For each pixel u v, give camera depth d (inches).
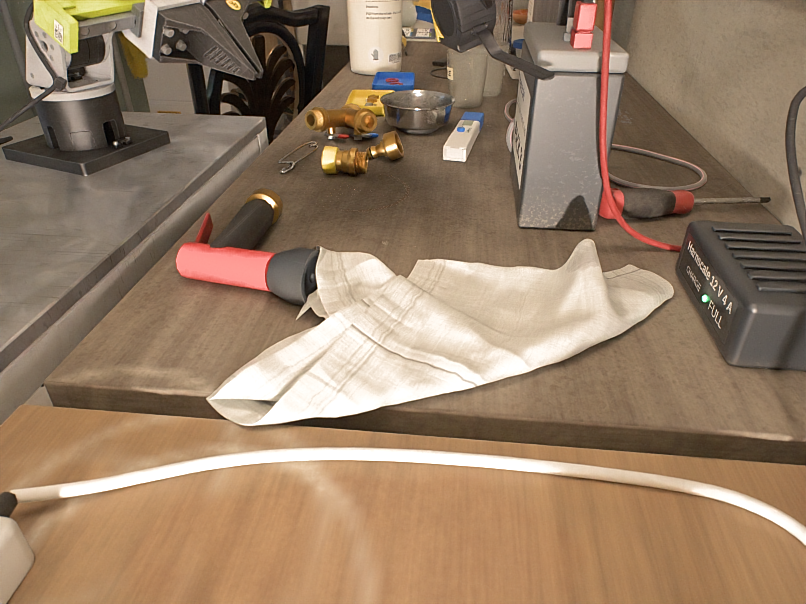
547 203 22.42
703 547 11.29
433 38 61.50
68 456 13.09
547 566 10.93
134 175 27.40
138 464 12.91
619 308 17.37
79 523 11.63
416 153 30.69
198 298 18.65
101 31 15.02
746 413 14.42
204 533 11.46
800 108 23.37
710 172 28.65
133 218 23.42
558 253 21.41
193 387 15.07
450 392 14.99
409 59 52.22
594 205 22.28
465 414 14.40
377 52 45.36
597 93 20.12
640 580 10.71
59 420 14.03
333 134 32.12
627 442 14.34
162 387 15.06
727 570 10.89
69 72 28.75
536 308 17.64
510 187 26.79
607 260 20.99
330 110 31.76
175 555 11.06
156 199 25.05
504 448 13.39
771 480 12.68
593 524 11.71
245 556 11.05
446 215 24.15
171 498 12.15
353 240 22.16
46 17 14.33
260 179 27.38
